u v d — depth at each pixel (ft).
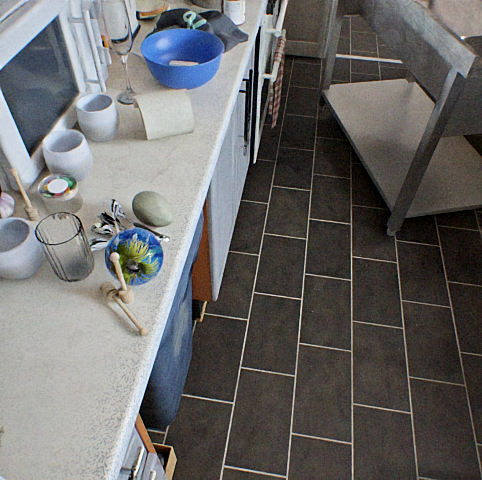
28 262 2.171
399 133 7.548
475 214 7.000
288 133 8.297
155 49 3.621
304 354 5.327
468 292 5.998
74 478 1.691
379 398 4.995
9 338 2.071
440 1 7.246
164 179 2.839
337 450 4.617
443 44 4.762
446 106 4.933
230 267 6.168
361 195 7.220
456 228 6.786
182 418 4.789
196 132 3.183
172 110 2.921
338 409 4.900
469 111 5.056
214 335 5.462
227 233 5.349
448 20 7.118
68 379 1.948
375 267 6.239
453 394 5.050
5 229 2.272
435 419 4.857
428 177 6.803
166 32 3.626
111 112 2.921
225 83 3.643
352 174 7.564
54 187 2.528
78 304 2.204
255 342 5.414
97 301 2.218
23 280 2.290
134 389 1.930
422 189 6.616
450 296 5.946
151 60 3.281
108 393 1.912
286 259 6.290
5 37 2.270
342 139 8.219
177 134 3.084
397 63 10.227
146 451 2.744
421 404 4.963
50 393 1.905
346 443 4.665
